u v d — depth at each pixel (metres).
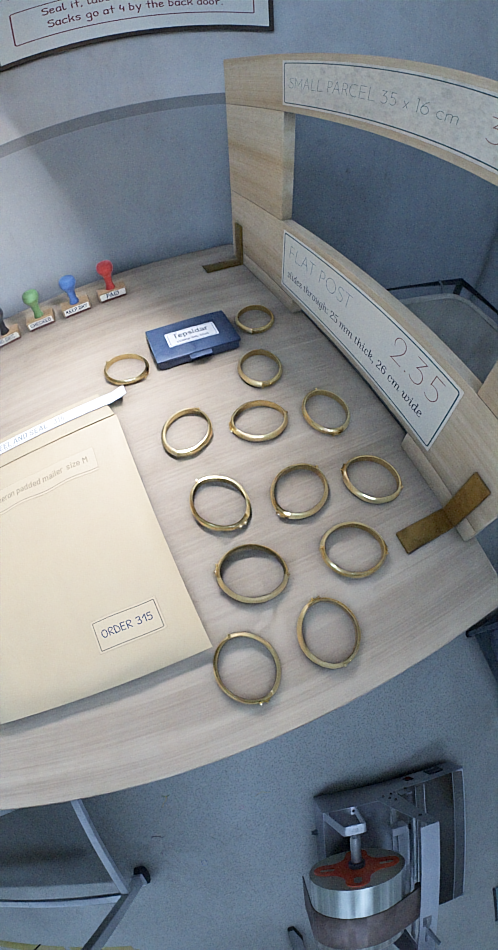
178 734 0.292
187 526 0.383
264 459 0.415
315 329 0.514
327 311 0.440
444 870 0.648
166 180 0.505
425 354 0.313
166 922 0.695
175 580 0.344
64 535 0.362
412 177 0.610
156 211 0.553
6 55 0.180
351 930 0.412
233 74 0.293
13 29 0.139
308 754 0.994
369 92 0.176
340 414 0.440
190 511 0.390
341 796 0.875
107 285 0.555
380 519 0.377
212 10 0.211
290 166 0.355
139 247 0.606
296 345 0.498
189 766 0.279
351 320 0.401
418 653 0.313
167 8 0.193
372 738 1.001
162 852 0.843
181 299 0.563
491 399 0.259
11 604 0.330
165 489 0.403
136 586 0.338
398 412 0.394
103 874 0.789
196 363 0.489
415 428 0.376
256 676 0.315
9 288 0.555
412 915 0.432
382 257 0.821
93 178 0.451
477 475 0.306
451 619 0.325
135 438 0.436
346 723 1.032
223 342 0.482
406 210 0.698
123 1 0.160
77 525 0.367
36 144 0.352
